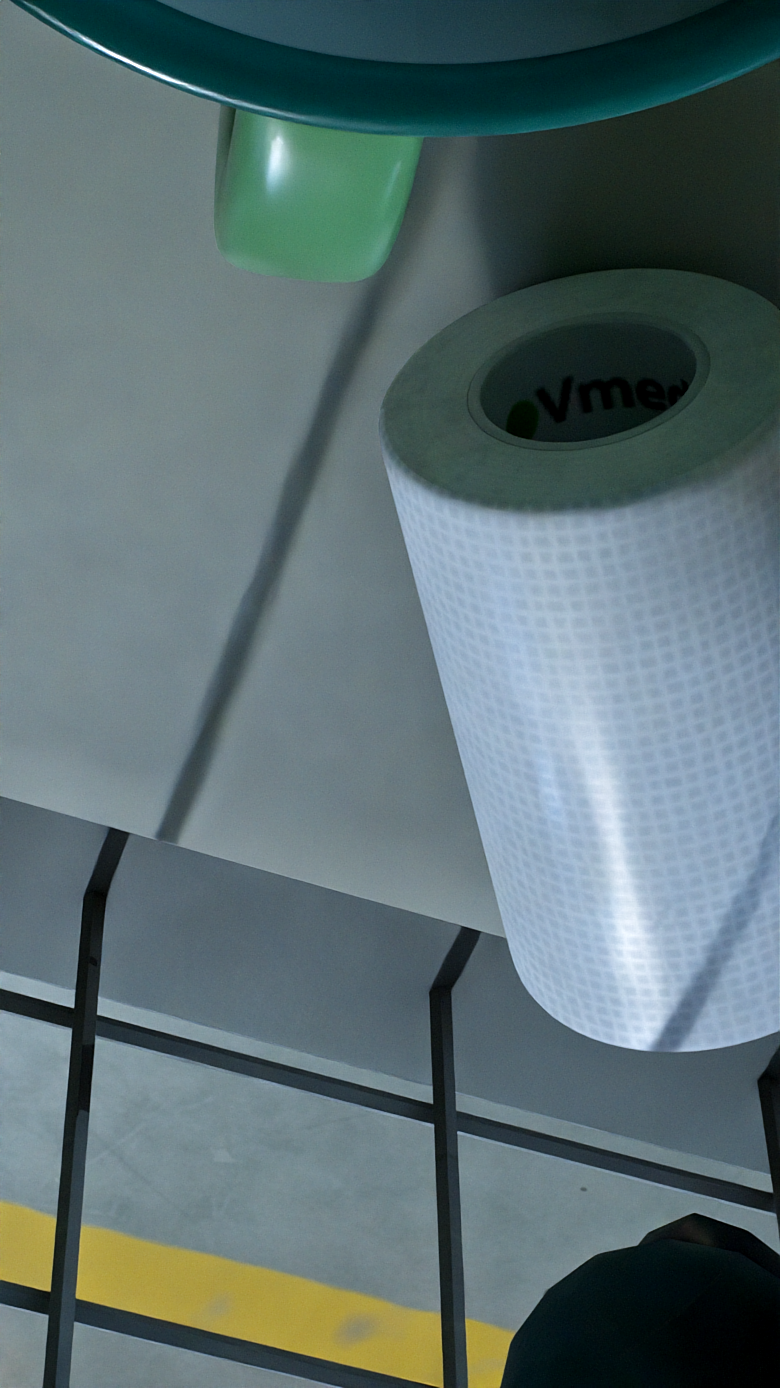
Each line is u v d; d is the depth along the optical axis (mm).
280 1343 1793
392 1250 1750
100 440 370
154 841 447
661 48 222
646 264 357
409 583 382
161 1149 1702
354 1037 469
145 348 362
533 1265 1759
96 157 348
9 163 348
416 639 387
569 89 223
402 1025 468
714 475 324
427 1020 467
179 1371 1806
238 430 369
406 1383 408
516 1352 122
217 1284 1764
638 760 341
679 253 356
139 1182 1716
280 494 374
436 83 223
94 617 384
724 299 346
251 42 222
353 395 367
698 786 343
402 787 400
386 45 225
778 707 342
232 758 397
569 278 356
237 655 388
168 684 390
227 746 396
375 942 458
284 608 384
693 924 355
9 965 460
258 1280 1762
